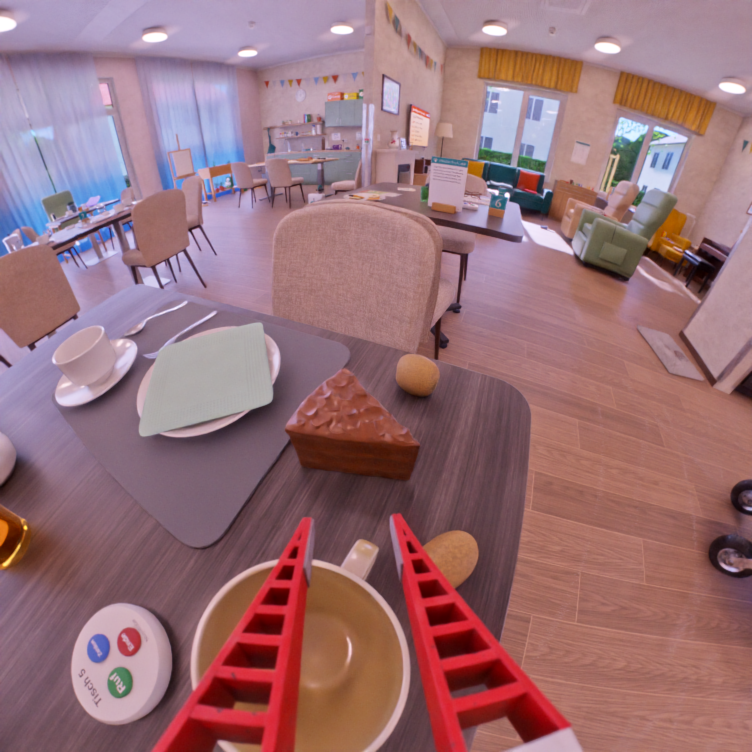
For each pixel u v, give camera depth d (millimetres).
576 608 666
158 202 1411
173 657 130
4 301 782
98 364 289
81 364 267
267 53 4027
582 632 607
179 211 1625
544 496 976
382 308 679
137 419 280
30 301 902
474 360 1547
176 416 264
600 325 1946
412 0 2172
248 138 5920
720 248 2923
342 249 671
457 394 338
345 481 254
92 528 185
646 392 1409
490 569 197
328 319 769
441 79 4095
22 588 128
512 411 321
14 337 896
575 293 2336
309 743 84
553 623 643
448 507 238
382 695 107
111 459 238
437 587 87
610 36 2039
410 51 2707
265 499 236
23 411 268
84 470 226
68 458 232
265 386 302
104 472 229
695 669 433
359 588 140
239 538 207
